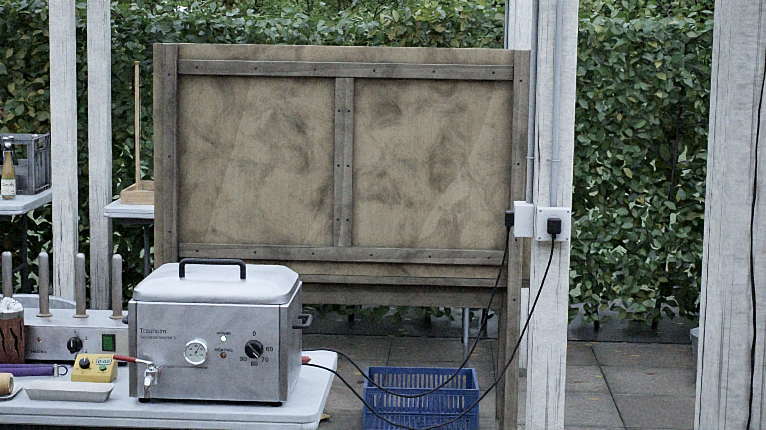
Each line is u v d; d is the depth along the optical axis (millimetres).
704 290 1216
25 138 6942
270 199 4644
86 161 7204
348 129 4578
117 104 7147
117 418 3130
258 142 4620
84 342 3479
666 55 7537
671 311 7338
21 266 6886
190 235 4674
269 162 4628
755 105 1118
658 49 6904
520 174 4548
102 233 7010
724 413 1154
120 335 3472
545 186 3597
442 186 4611
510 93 4559
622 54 6930
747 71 1115
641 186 7196
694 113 7026
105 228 7005
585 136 7007
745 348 1145
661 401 5994
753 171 1125
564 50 3547
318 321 7428
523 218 3616
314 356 3634
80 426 3177
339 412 5110
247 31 7007
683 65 6978
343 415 5073
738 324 1143
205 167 4640
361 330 7233
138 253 7245
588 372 6468
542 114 3572
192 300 3120
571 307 7896
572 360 6689
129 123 7118
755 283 1138
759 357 1146
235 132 4619
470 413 4829
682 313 7383
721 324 1146
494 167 4594
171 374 3144
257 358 3101
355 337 7091
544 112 3571
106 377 3322
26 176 6780
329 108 4594
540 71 3557
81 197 7205
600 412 5812
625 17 7467
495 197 4607
